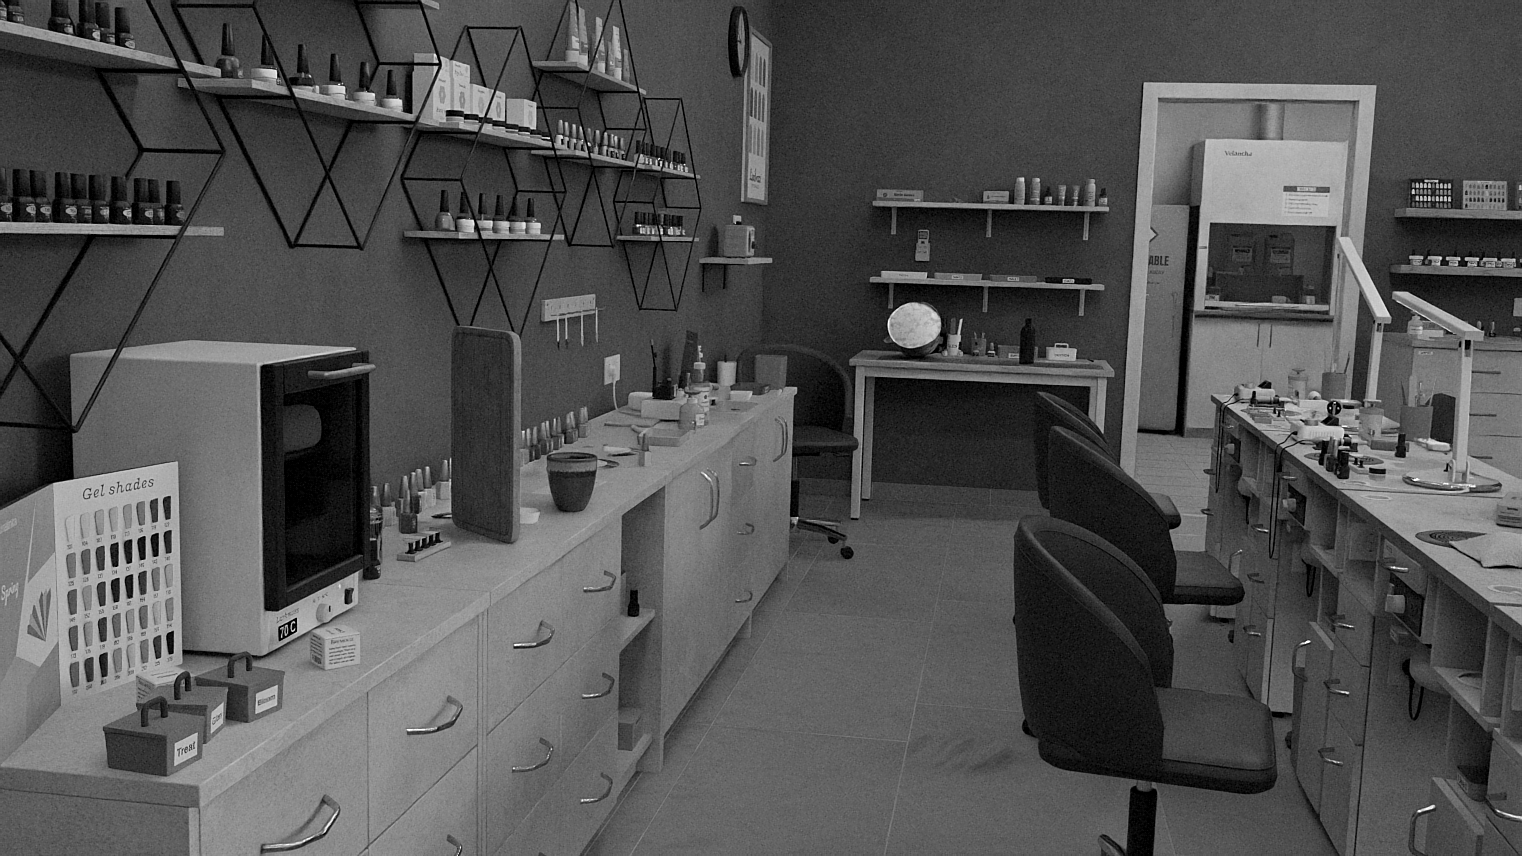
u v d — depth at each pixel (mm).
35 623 1586
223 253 2307
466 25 3251
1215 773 2487
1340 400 5067
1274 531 3909
